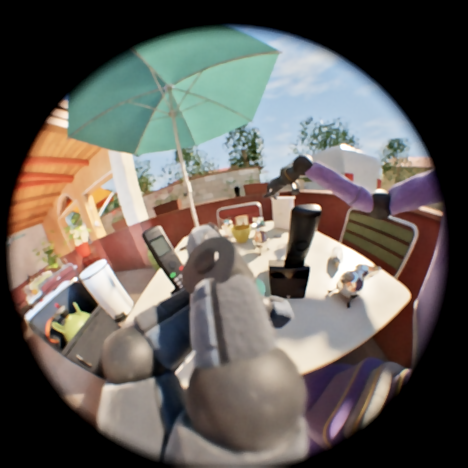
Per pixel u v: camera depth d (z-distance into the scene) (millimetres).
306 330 167
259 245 419
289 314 52
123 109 529
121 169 1302
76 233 3138
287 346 153
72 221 1199
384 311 119
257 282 225
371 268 164
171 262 237
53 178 717
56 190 1074
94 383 334
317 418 132
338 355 108
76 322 363
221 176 3621
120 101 425
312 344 141
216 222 1792
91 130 459
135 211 1633
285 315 51
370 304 148
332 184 254
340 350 112
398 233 262
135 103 526
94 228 1753
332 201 821
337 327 147
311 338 151
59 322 316
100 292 832
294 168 300
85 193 1422
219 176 3620
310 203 1164
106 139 680
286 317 51
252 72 407
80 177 1223
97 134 546
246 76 458
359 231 507
